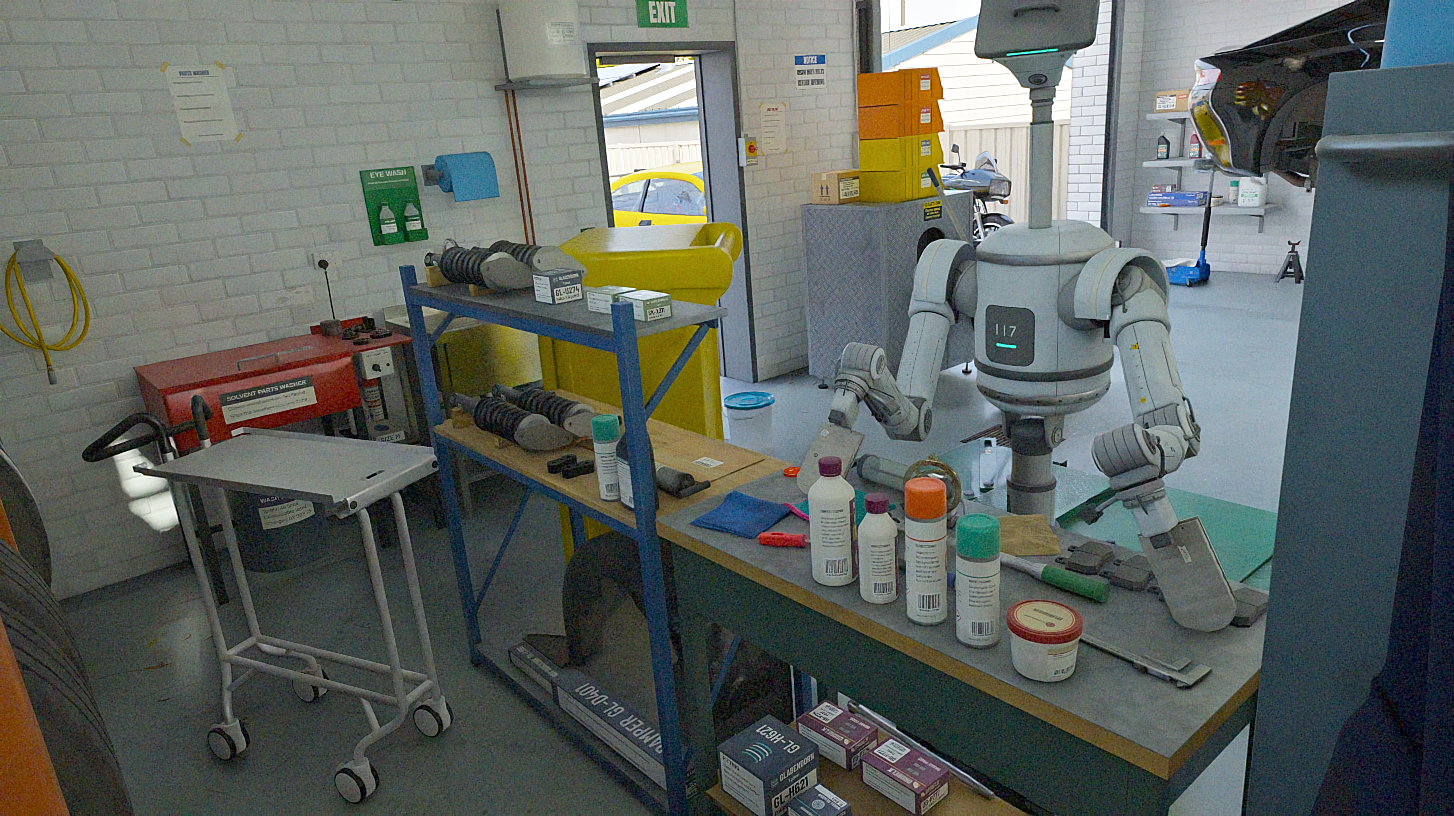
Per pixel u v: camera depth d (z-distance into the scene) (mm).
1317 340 1004
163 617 3667
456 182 4428
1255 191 7964
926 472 1822
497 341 4278
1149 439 1409
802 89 6006
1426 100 884
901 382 2228
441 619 3471
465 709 2914
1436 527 866
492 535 4165
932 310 2284
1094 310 1962
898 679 1547
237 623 3570
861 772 2138
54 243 3652
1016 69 1995
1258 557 3178
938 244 2295
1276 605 1110
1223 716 1270
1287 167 5403
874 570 1554
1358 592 1038
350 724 2888
